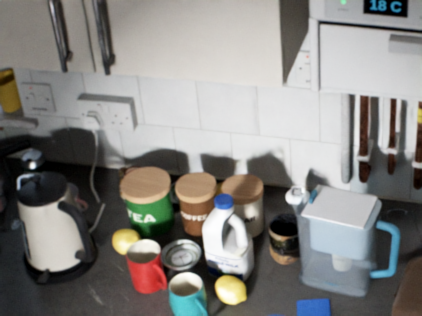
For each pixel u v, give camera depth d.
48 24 1.650
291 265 2.046
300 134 2.134
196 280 1.900
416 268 1.766
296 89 2.046
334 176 2.203
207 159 2.243
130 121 2.159
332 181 2.215
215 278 2.017
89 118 2.147
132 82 2.117
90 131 2.250
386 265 2.044
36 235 1.928
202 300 1.872
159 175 2.090
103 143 2.270
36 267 1.996
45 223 1.908
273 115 2.110
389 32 1.562
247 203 2.033
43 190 1.901
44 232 1.922
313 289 1.990
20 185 1.948
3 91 2.216
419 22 1.536
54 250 1.955
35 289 1.992
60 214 1.916
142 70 1.689
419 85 1.627
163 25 1.609
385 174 2.168
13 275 2.025
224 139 2.188
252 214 2.065
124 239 2.032
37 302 1.962
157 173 2.096
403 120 2.049
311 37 1.602
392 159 2.046
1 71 2.251
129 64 1.684
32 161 2.161
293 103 2.075
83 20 1.631
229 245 1.954
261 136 2.160
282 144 2.165
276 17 1.555
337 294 1.979
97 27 1.584
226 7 1.559
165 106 2.150
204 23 1.590
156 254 1.986
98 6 1.556
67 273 2.009
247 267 1.989
